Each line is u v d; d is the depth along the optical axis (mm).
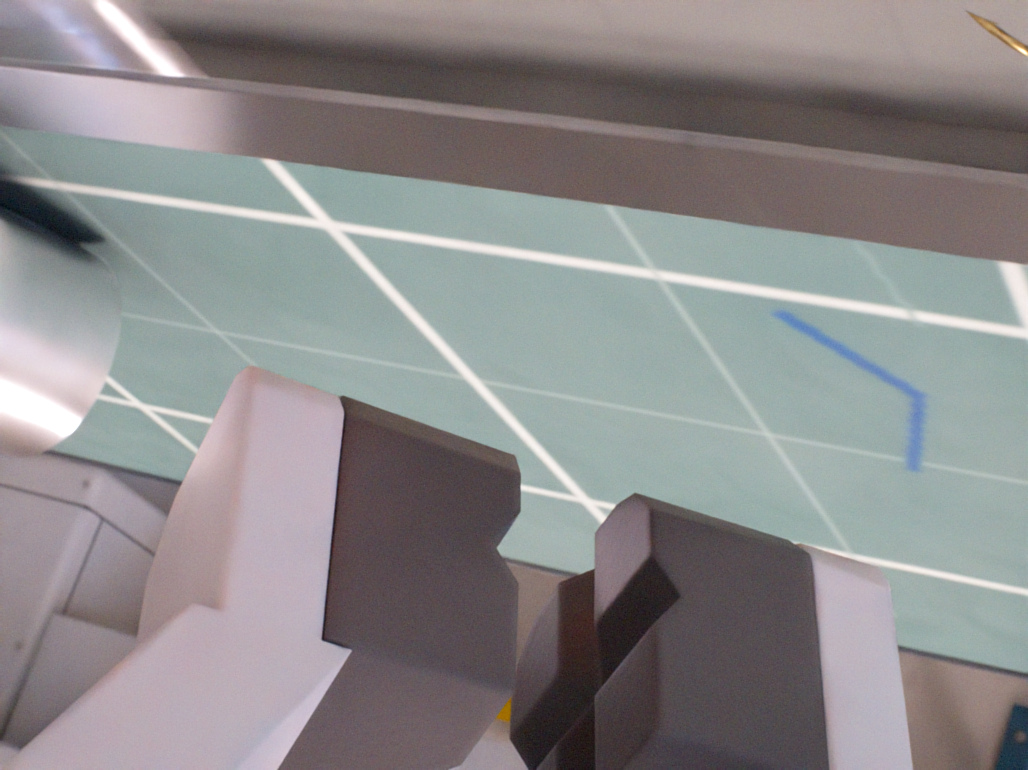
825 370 283
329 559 100
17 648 1894
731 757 102
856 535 344
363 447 105
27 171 320
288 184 288
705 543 111
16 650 1896
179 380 399
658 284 276
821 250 249
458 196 272
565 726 116
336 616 97
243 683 92
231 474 101
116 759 86
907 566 350
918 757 3281
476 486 107
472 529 104
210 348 373
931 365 269
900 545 341
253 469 101
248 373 106
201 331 365
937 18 211
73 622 1898
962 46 214
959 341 259
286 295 332
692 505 360
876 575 115
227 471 102
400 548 102
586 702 114
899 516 328
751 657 107
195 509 108
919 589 360
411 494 104
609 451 348
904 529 333
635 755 102
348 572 99
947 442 292
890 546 344
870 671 109
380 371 351
